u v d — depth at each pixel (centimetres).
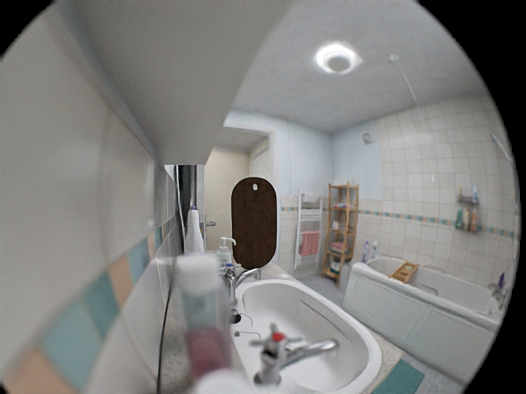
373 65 52.6
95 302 8.0
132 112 15.2
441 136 49.2
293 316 48.7
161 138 25.8
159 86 11.5
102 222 10.9
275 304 54.1
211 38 6.4
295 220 204.2
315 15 30.8
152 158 27.6
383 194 138.3
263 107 160.6
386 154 124.9
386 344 17.7
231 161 322.6
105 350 7.0
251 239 66.6
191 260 13.3
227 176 324.3
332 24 33.2
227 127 168.1
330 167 214.0
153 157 28.4
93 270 8.7
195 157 41.0
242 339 28.1
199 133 25.4
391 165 121.4
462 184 38.0
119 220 14.4
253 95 136.9
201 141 29.4
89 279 8.0
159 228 36.0
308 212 208.9
